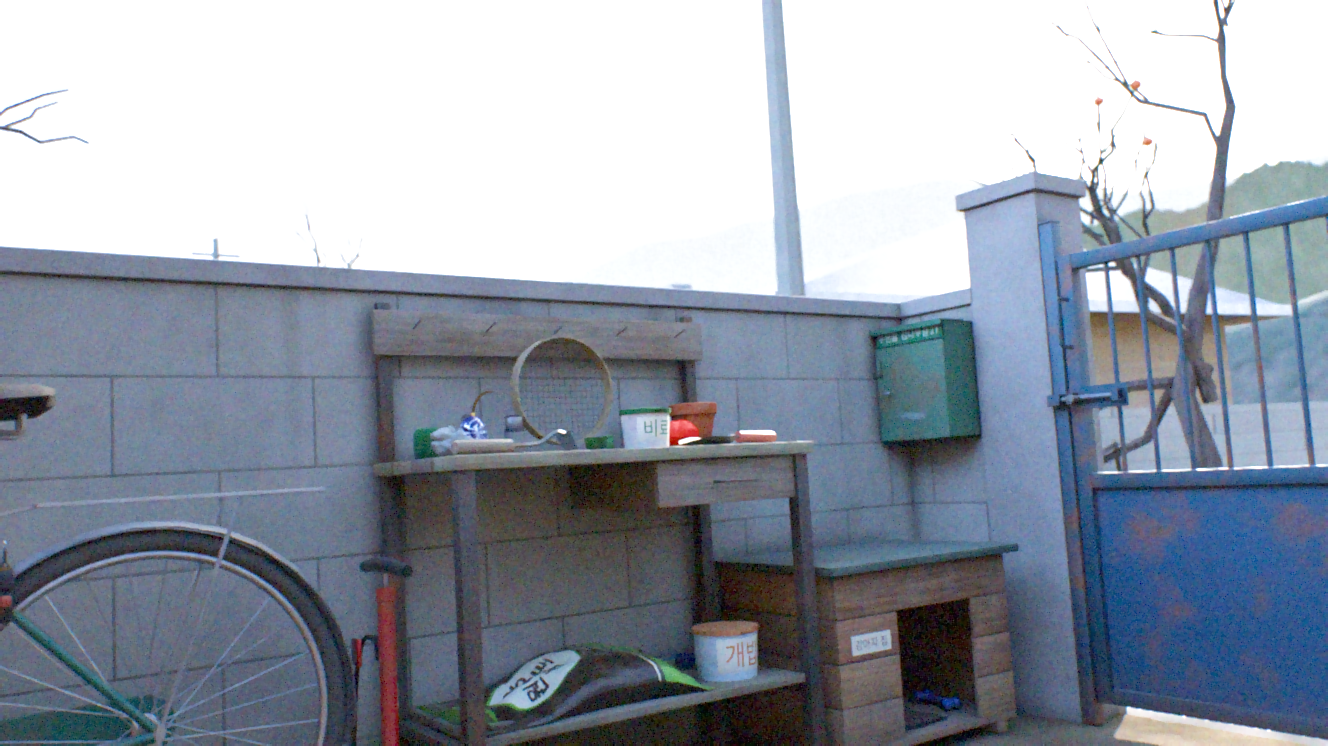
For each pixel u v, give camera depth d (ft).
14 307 6.505
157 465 6.866
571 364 8.704
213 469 7.056
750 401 9.741
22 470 6.438
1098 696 9.058
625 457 7.120
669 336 9.084
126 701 5.534
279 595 6.176
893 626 8.418
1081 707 9.202
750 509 9.607
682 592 9.089
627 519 8.852
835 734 8.090
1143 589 8.786
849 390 10.474
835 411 10.336
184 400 6.999
